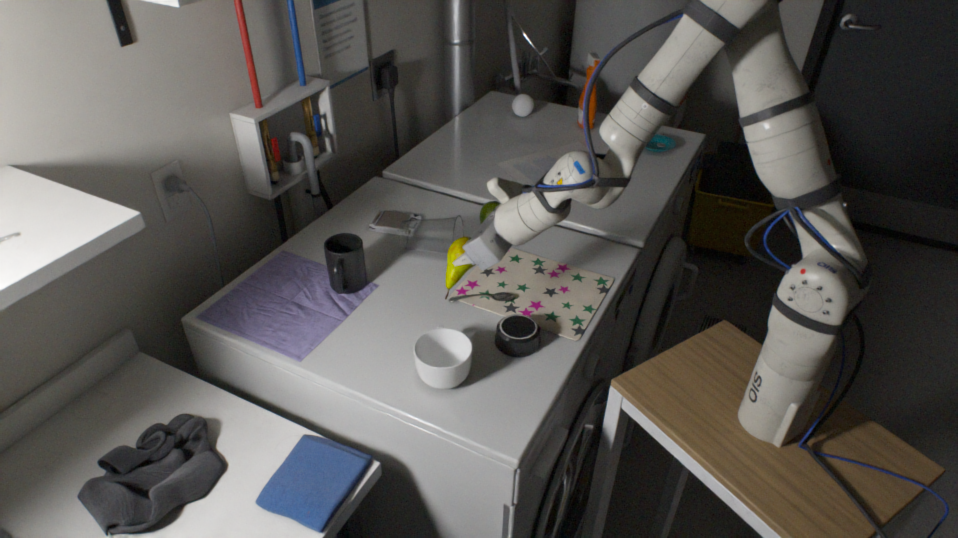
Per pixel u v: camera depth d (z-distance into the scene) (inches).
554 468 54.92
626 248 60.59
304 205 65.06
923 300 117.67
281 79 60.53
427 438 44.71
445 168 72.71
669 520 65.20
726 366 46.94
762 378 39.79
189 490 42.55
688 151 76.75
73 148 44.87
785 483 39.15
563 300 54.23
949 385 101.08
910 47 115.35
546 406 45.12
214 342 51.48
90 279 48.93
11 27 39.38
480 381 46.93
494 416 44.35
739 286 120.31
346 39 66.75
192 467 43.55
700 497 84.63
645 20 105.01
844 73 122.09
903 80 118.43
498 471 42.89
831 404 44.19
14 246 34.23
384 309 53.19
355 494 43.50
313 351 49.19
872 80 120.63
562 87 130.99
